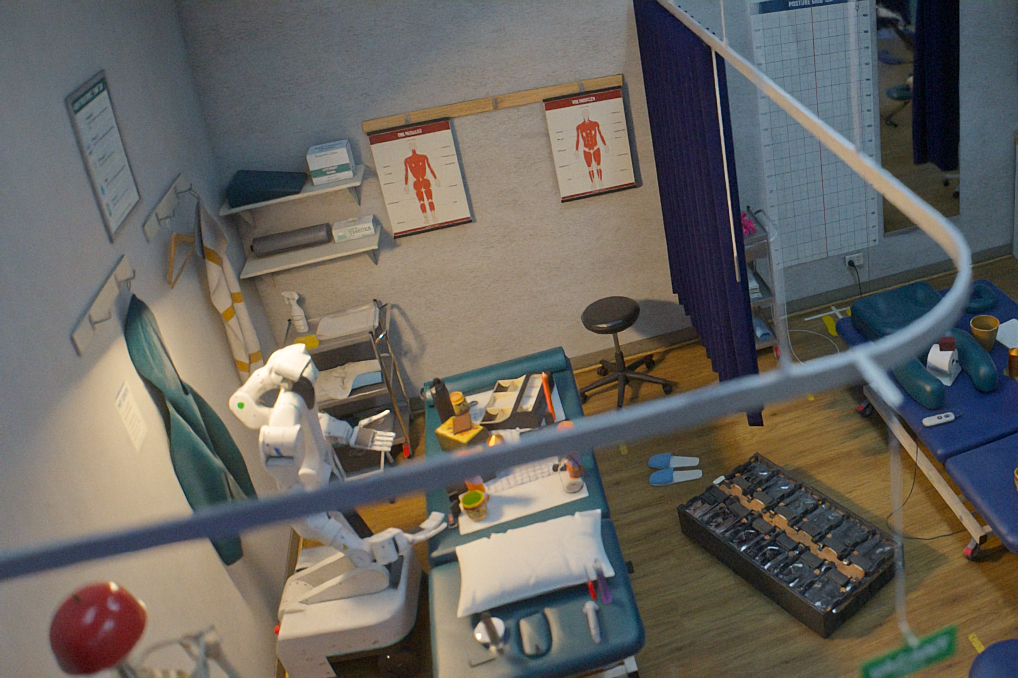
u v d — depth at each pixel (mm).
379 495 1139
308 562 3311
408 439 4466
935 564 3873
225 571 2924
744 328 3882
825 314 5820
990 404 4161
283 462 2693
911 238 6040
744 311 3846
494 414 3706
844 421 4814
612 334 4922
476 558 2853
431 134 4350
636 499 4266
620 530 4071
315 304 4394
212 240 3387
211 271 3377
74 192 2361
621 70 4740
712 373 5239
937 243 6157
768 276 5546
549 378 3855
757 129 5237
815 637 3518
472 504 3183
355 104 4155
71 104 2385
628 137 4896
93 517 2066
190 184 3288
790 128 5326
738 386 1323
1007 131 6077
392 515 4105
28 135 2095
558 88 4602
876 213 5830
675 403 1290
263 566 3335
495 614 2748
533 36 4458
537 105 4598
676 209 4501
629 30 4680
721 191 3608
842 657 3426
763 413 4888
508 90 4498
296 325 4215
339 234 4223
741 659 3416
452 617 2725
